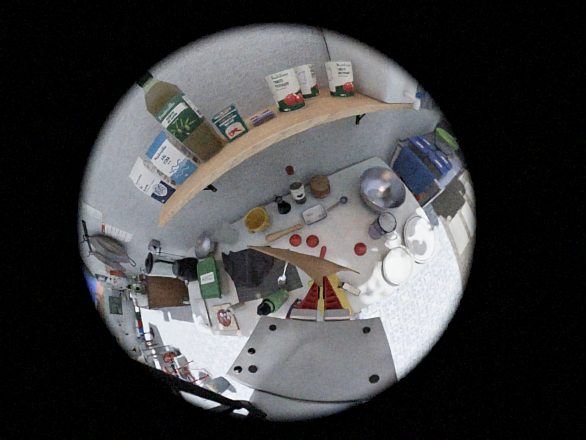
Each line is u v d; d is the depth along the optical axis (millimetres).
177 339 1401
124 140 148
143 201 391
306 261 172
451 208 588
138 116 128
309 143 478
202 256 773
